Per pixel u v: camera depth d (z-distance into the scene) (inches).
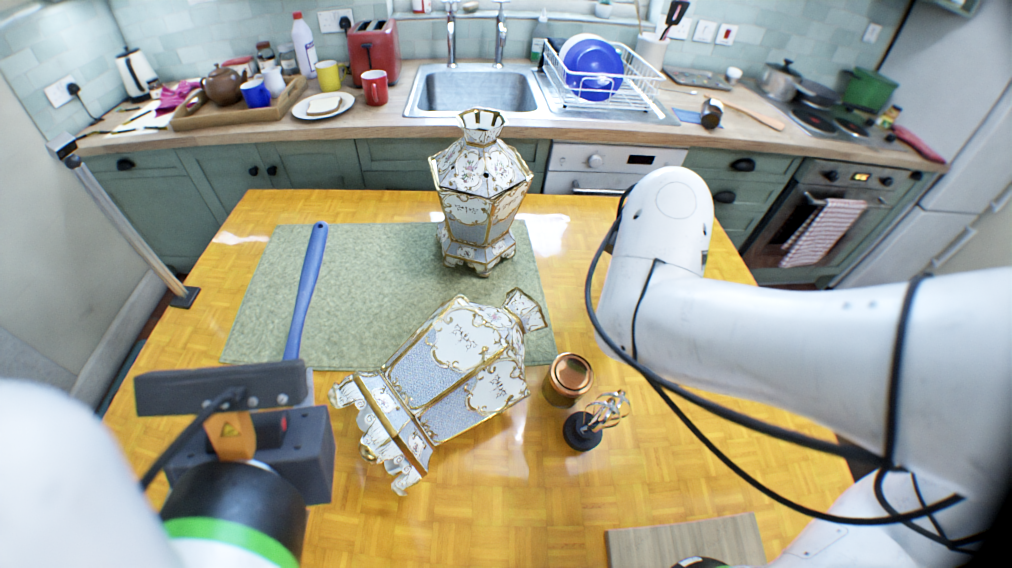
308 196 39.18
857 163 34.49
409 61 53.63
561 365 20.57
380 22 46.40
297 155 42.65
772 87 43.21
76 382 43.08
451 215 25.99
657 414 20.51
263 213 37.28
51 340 39.85
